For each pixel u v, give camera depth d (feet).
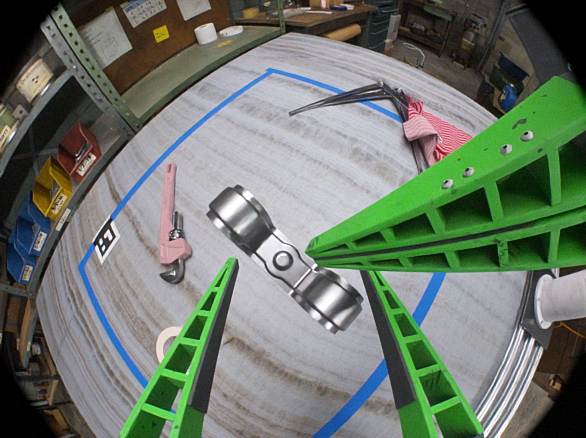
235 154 1.354
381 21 4.216
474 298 0.859
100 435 0.536
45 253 1.359
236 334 0.929
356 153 1.279
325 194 1.181
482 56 5.687
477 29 4.292
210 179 1.293
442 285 0.921
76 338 0.894
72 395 0.658
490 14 3.326
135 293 1.035
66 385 0.689
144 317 0.975
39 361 1.698
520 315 0.718
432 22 6.371
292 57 1.884
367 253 0.198
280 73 1.739
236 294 1.008
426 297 0.911
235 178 1.276
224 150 1.379
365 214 0.192
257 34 2.506
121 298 1.024
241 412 0.757
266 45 2.110
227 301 0.277
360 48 1.948
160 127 1.606
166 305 1.001
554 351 0.971
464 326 0.811
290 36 2.206
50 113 1.345
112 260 1.132
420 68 4.784
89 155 1.560
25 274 1.084
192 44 2.745
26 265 1.092
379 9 3.334
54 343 0.848
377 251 0.188
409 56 6.814
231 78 1.795
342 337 0.889
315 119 1.425
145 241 1.165
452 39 6.424
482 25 4.016
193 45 2.709
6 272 0.888
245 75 1.789
